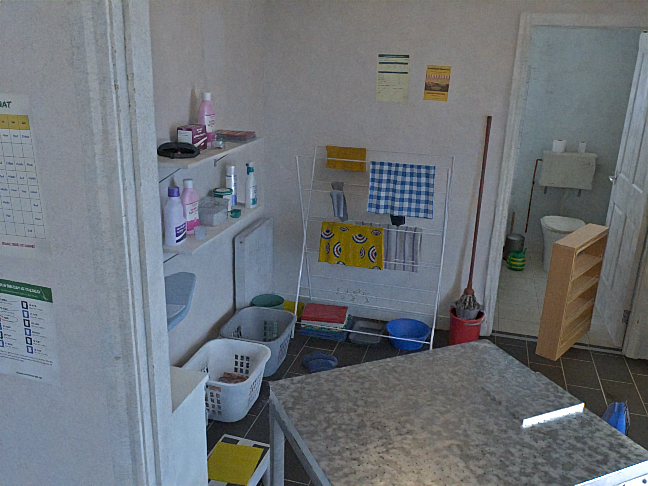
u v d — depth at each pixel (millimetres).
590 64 5154
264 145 4081
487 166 3712
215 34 3195
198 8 2984
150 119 1015
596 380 3535
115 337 1055
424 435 1714
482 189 3687
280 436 1990
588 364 3714
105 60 901
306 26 3760
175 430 1443
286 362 3623
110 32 893
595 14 3289
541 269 5316
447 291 4034
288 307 4329
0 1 930
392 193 3421
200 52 3057
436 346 3878
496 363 2122
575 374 3593
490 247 3861
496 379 2019
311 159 4018
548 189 5563
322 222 3758
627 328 3818
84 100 924
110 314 1039
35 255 1064
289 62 3860
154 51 2645
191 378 1548
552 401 1879
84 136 943
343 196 3866
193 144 2814
